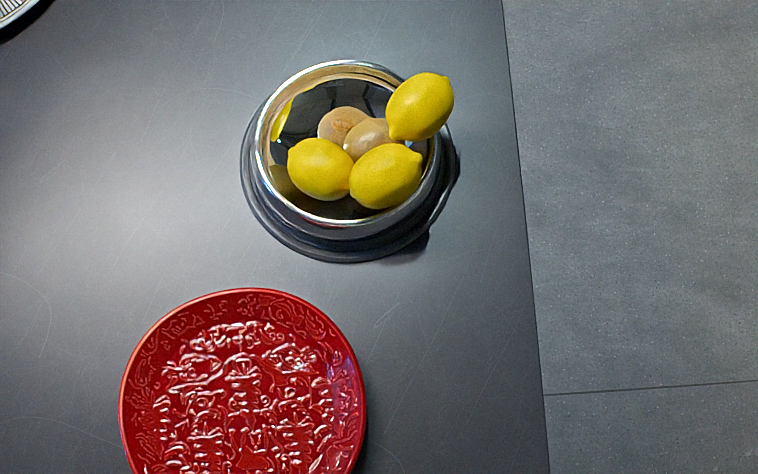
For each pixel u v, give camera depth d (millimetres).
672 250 1787
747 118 1877
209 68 925
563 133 1867
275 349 822
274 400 808
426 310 845
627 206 1817
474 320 842
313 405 806
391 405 818
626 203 1819
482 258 860
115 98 915
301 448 794
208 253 863
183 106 912
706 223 1804
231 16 944
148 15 945
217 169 890
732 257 1782
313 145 832
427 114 805
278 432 799
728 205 1816
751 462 1658
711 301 1755
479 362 830
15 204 881
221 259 862
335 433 796
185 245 866
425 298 849
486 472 799
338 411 801
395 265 859
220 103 912
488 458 803
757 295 1757
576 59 1920
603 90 1897
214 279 856
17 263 862
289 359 819
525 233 868
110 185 886
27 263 862
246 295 824
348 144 846
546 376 1712
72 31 941
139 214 876
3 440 809
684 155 1851
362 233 832
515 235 867
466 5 946
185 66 926
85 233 871
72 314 846
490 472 799
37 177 889
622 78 1906
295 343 824
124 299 850
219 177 887
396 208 826
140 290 853
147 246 866
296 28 939
